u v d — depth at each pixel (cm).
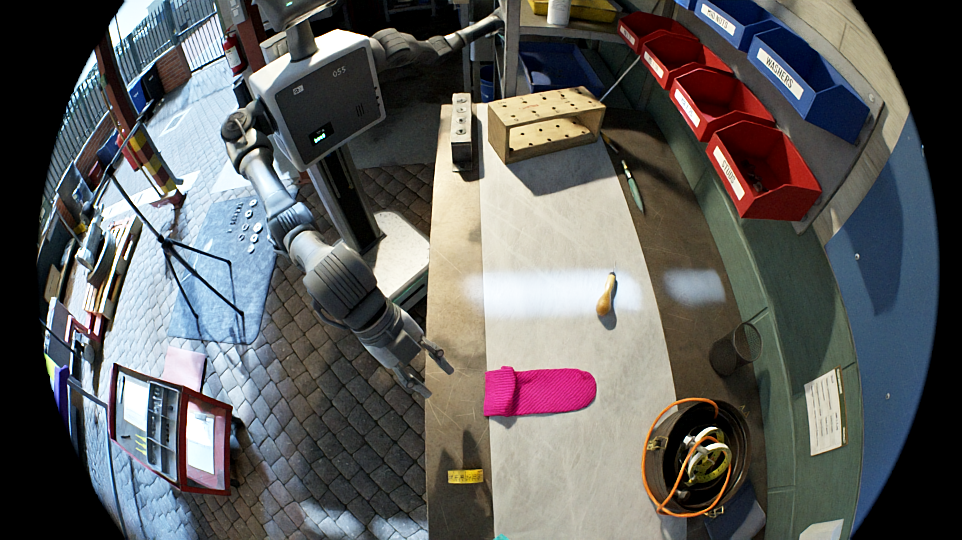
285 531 107.1
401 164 216.4
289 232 55.2
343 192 121.1
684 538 43.2
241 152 60.0
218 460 109.7
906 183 14.6
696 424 55.0
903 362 15.4
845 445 26.3
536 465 53.3
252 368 148.0
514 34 85.0
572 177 86.0
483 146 91.7
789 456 41.8
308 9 51.1
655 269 72.8
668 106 91.5
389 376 149.7
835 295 36.7
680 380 60.1
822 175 36.9
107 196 238.7
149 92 321.2
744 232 64.6
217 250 184.5
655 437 49.0
